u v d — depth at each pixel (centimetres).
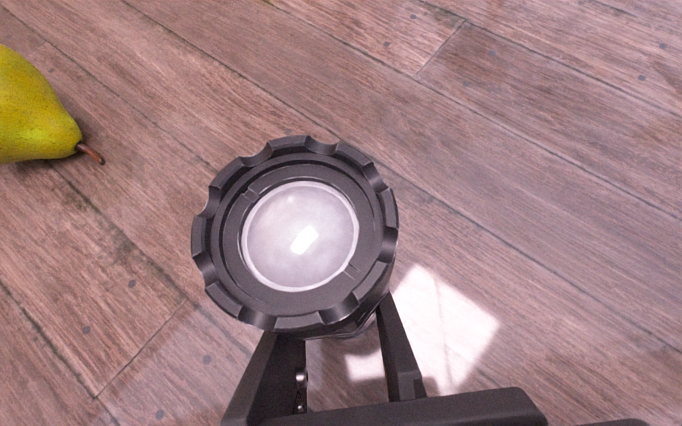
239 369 17.2
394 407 6.6
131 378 17.5
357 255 6.8
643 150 19.7
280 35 25.3
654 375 15.6
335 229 6.9
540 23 23.7
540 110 21.2
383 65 23.5
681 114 20.3
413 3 25.4
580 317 16.8
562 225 18.5
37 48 27.0
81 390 17.5
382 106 22.3
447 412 6.3
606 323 16.6
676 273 17.1
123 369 17.7
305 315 6.0
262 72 24.2
